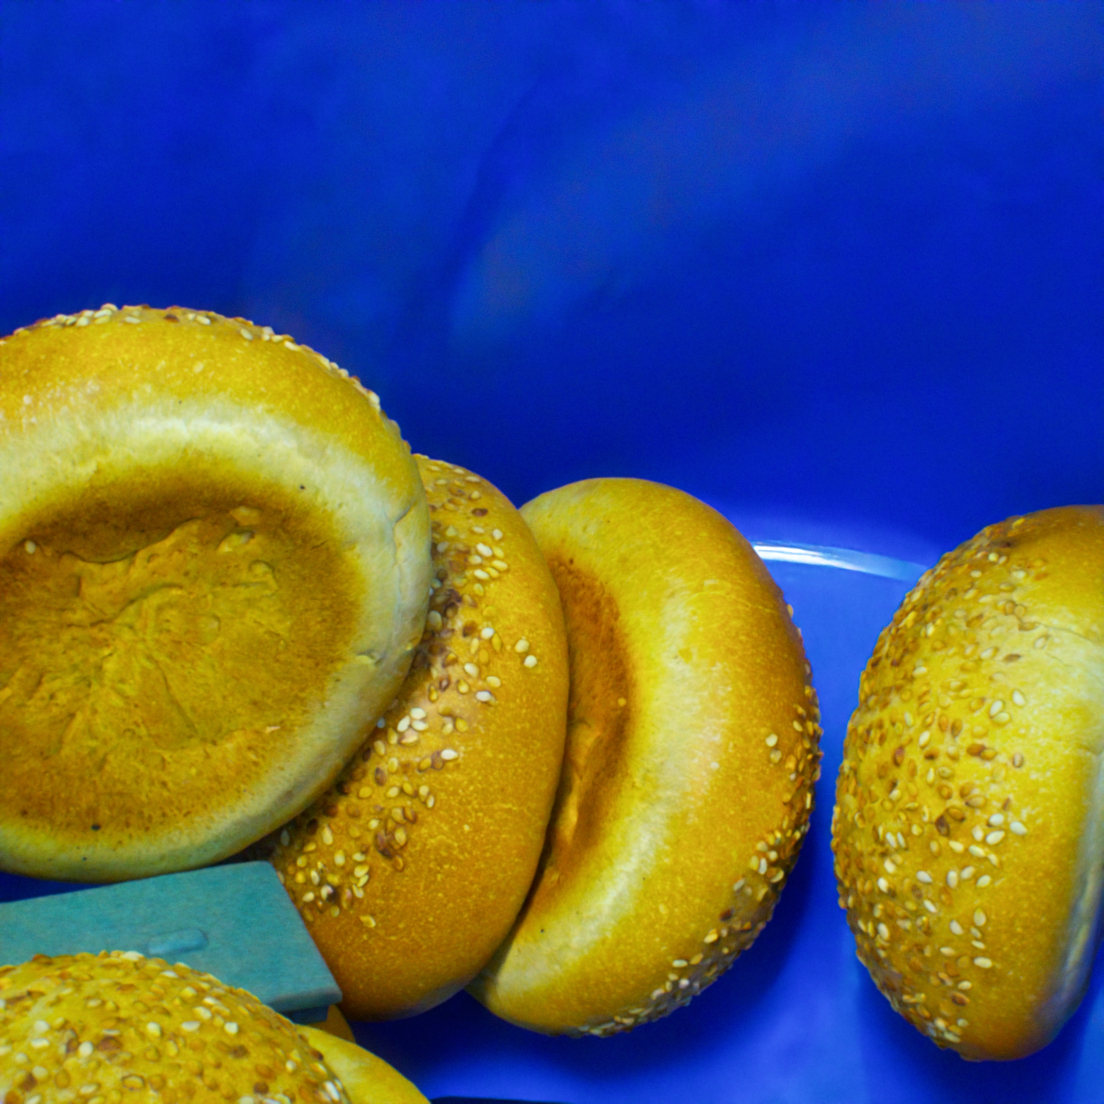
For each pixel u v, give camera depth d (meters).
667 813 0.354
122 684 0.330
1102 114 0.316
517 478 0.420
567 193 0.360
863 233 0.359
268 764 0.340
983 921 0.335
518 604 0.359
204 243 0.351
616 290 0.380
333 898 0.358
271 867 0.352
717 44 0.332
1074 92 0.316
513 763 0.354
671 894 0.354
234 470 0.316
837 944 0.404
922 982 0.347
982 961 0.338
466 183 0.356
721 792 0.354
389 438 0.328
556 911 0.363
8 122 0.317
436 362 0.390
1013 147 0.331
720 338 0.389
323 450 0.321
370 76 0.335
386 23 0.327
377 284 0.371
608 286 0.379
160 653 0.329
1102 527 0.356
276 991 0.333
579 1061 0.401
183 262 0.352
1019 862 0.332
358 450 0.323
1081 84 0.314
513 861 0.357
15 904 0.337
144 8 0.314
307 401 0.319
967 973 0.341
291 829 0.359
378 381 0.390
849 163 0.347
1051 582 0.344
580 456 0.417
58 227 0.335
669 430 0.412
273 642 0.332
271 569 0.327
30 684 0.326
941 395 0.387
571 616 0.377
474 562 0.360
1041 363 0.368
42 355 0.313
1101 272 0.343
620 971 0.359
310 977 0.337
